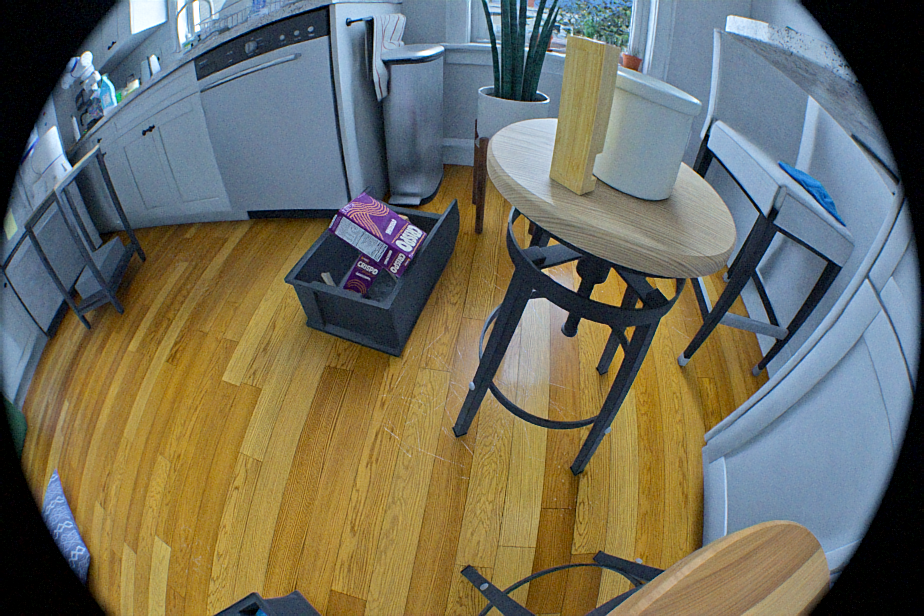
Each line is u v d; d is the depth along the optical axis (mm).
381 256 795
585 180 292
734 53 455
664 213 298
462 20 1000
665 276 280
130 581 300
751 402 480
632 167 287
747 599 79
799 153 586
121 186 1086
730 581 95
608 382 863
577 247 321
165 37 797
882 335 133
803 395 319
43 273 668
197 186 1117
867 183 259
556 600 504
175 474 613
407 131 1098
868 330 168
